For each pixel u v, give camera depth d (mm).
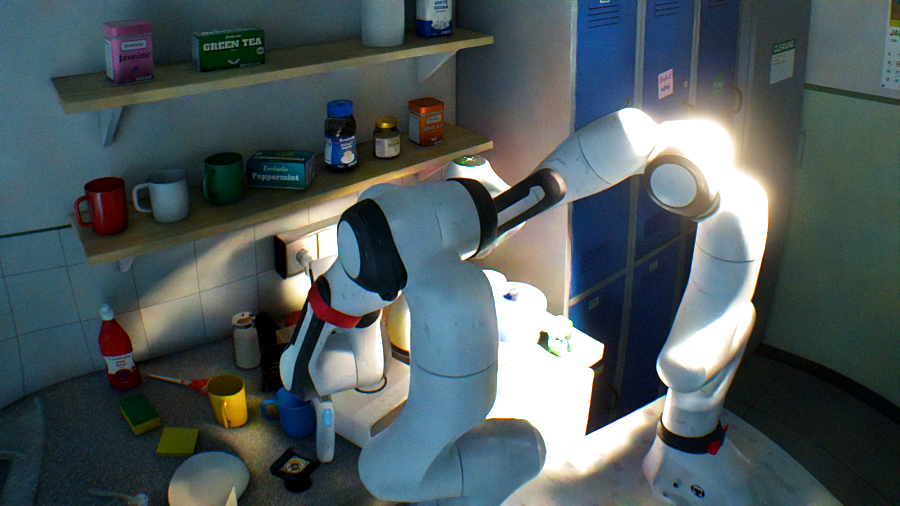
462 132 1796
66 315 1244
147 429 1118
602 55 1626
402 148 1671
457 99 1911
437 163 1607
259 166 1418
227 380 1232
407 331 1426
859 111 2251
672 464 994
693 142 965
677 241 1985
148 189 1255
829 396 2241
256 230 1535
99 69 1281
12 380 1175
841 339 2273
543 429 1379
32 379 1197
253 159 1429
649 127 1031
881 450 2059
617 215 1743
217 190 1330
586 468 1087
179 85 1181
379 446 741
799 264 2453
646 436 1164
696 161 919
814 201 2405
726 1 2021
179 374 1334
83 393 1206
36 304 1200
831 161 2347
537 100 1646
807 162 2428
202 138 1435
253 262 1537
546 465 1107
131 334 1346
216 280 1479
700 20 1929
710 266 956
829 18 2332
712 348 926
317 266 1134
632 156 1019
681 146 946
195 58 1299
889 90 2151
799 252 2455
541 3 1607
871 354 2183
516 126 1717
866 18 2216
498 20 1739
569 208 1600
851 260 2260
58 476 1030
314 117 1615
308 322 918
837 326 2290
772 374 2418
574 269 1641
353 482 1042
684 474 982
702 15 1933
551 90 1605
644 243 1852
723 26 2027
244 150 1503
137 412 1131
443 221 770
